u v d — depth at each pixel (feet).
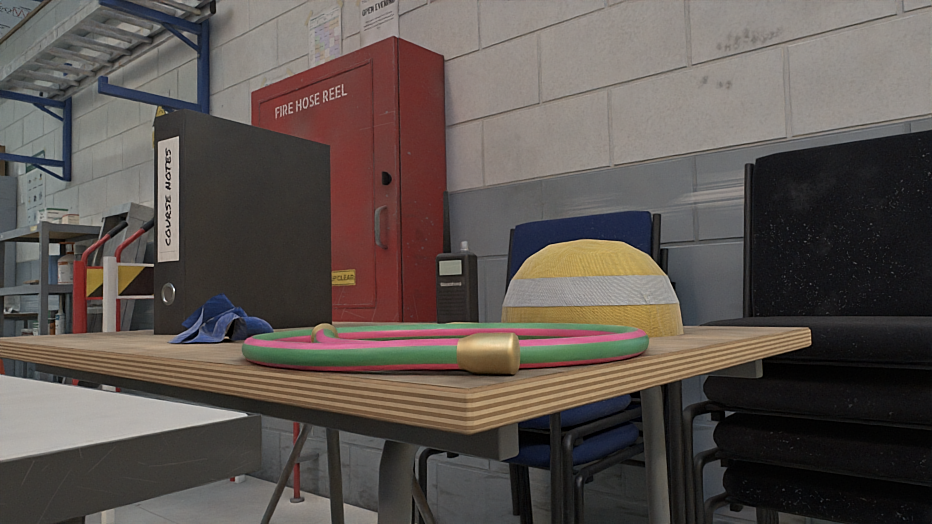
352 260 6.935
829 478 3.358
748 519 5.041
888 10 4.532
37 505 0.620
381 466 1.520
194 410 0.850
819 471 3.489
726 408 3.395
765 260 4.363
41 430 0.735
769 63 5.026
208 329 2.428
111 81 13.012
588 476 4.275
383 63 6.701
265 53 9.505
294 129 7.667
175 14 10.580
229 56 10.147
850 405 2.900
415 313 6.658
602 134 5.937
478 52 6.921
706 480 5.255
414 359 1.172
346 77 7.077
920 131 3.960
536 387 1.118
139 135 12.132
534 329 2.018
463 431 0.998
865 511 3.059
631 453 4.757
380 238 6.662
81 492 0.651
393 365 1.190
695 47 5.404
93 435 0.700
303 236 3.567
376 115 6.749
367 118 6.838
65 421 0.789
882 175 4.012
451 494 6.989
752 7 5.119
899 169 3.962
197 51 10.530
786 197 4.353
